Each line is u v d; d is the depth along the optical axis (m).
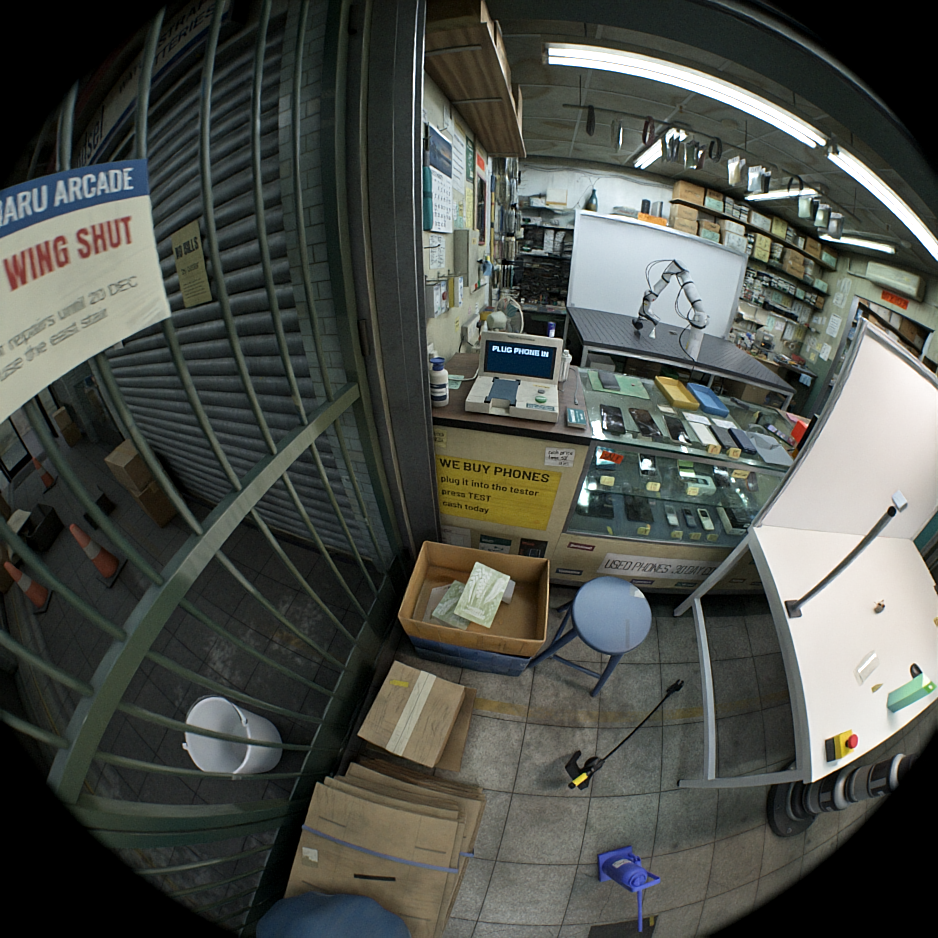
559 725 0.878
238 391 0.974
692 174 1.832
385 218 0.536
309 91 0.320
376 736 0.618
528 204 2.615
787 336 2.681
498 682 1.043
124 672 0.161
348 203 0.501
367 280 0.609
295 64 0.198
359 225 0.531
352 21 0.188
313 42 0.224
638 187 2.343
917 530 0.474
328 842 0.294
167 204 0.520
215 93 0.286
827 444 0.560
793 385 2.890
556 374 1.007
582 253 2.429
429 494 1.026
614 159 2.100
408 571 1.307
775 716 0.642
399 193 0.497
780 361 2.518
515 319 1.141
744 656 0.948
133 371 1.097
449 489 1.103
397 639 1.187
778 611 0.560
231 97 0.311
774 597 0.598
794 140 0.529
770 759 0.484
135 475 1.287
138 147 0.095
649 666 1.031
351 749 0.773
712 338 2.404
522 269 2.369
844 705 0.233
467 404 0.921
